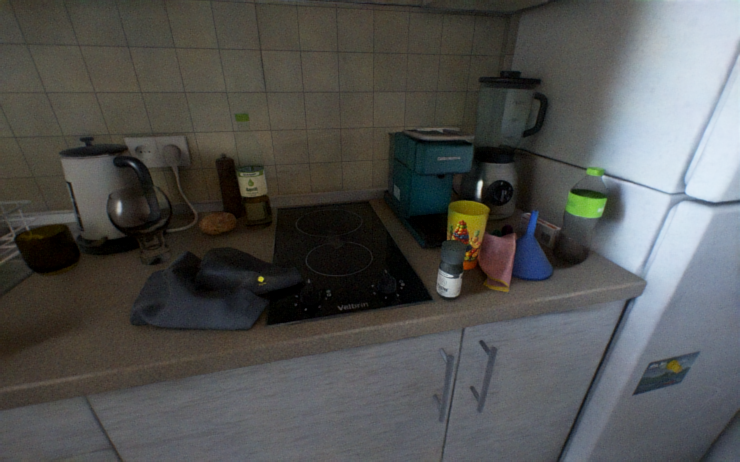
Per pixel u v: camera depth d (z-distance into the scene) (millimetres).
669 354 681
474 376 640
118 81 760
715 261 576
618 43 632
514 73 759
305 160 943
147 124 811
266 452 588
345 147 955
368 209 936
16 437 447
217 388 496
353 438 632
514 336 616
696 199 561
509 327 601
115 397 458
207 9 743
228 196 850
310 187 981
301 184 971
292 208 940
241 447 566
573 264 668
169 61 767
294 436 587
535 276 608
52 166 801
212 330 487
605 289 592
